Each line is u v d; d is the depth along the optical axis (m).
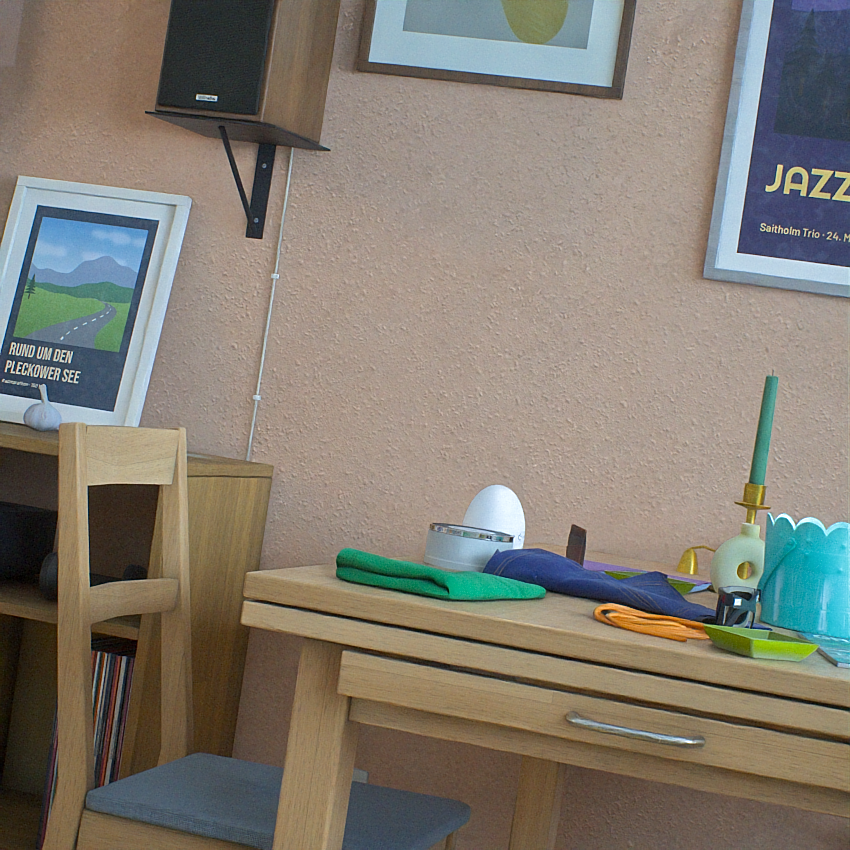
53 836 2.517
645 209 3.408
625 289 3.415
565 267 3.444
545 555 2.589
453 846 2.767
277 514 3.576
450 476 3.491
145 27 3.668
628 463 3.407
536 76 3.453
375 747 3.517
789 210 3.332
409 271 3.520
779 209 3.337
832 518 3.311
